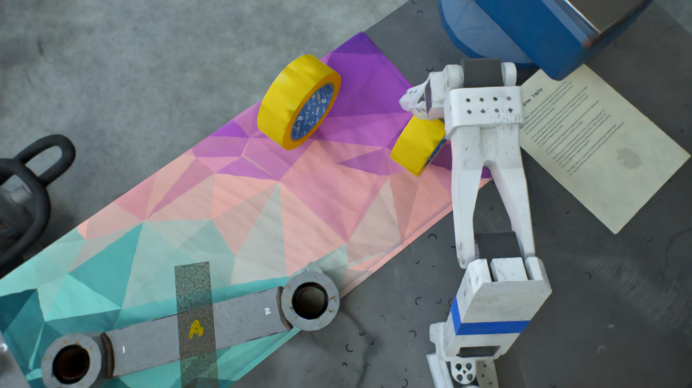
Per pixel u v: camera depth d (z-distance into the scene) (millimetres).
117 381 538
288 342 548
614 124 612
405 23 653
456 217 357
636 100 621
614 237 575
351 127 613
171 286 564
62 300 562
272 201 589
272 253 573
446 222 582
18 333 552
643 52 639
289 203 589
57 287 566
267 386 536
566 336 547
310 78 514
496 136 359
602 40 520
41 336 551
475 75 360
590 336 547
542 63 581
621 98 621
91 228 581
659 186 590
